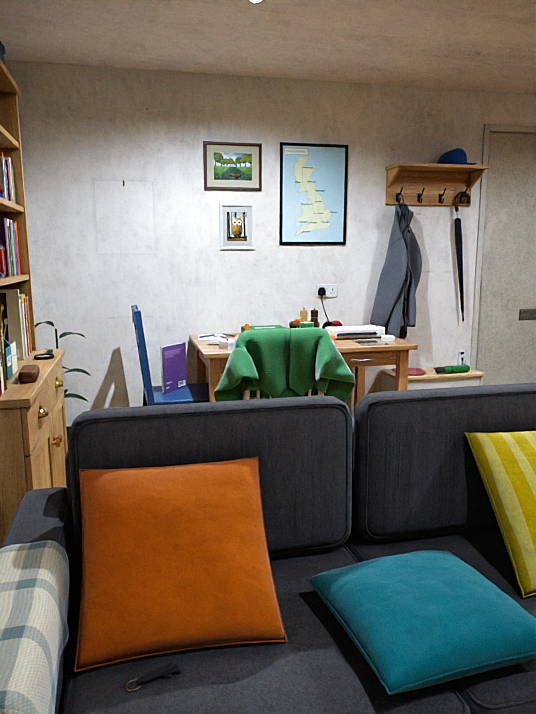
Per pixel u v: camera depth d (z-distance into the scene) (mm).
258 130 3623
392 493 1582
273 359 2714
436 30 2842
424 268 4036
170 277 3658
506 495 1458
